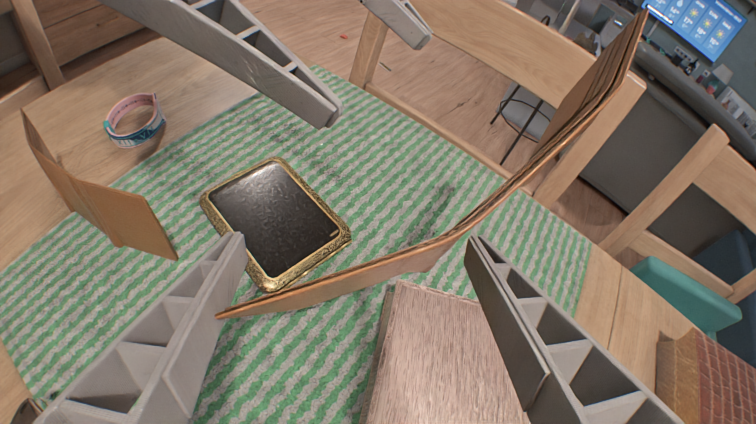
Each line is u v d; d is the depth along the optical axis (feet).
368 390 0.688
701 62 10.446
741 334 2.483
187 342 0.180
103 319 0.605
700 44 9.869
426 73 6.424
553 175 1.513
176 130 0.995
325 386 0.681
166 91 1.090
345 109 1.231
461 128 5.588
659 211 1.617
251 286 0.768
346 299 0.814
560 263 1.059
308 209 0.880
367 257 0.897
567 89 1.289
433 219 1.029
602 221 5.218
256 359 0.674
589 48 5.385
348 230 0.884
